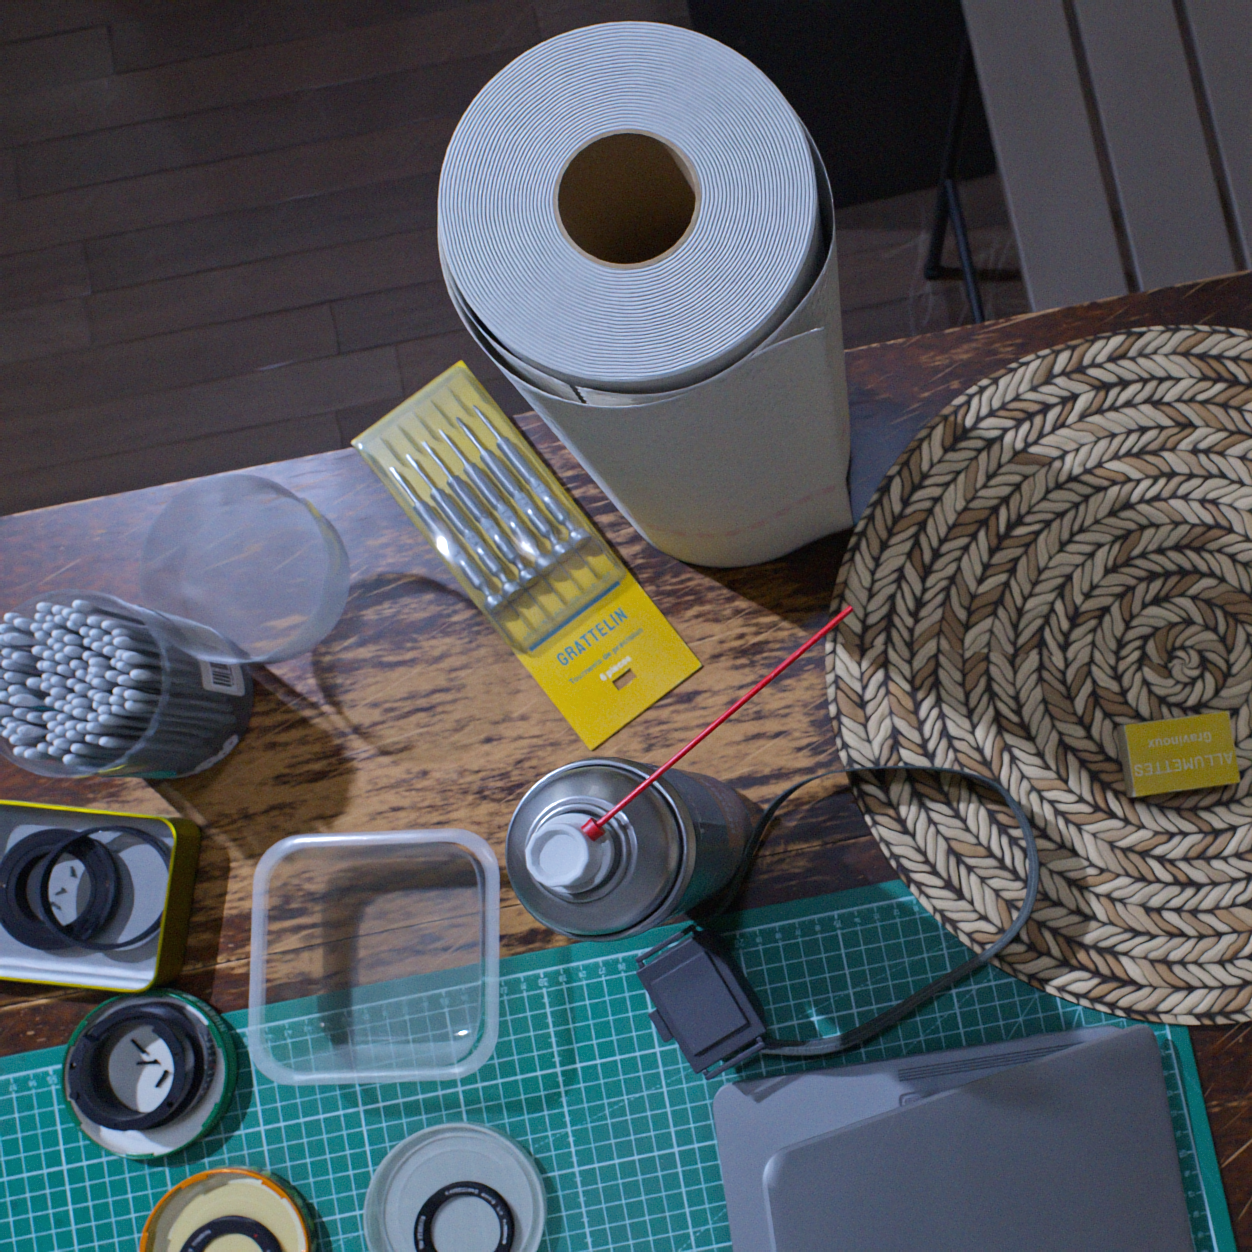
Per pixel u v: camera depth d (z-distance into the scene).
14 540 0.538
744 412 0.349
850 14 1.008
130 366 1.322
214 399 1.318
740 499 0.427
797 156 0.313
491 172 0.314
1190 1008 0.507
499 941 0.521
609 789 0.343
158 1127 0.502
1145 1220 0.476
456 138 0.314
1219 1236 0.504
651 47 0.316
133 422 1.317
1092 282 0.843
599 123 0.314
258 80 1.347
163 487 0.539
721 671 0.529
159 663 0.472
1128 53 0.856
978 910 0.510
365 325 1.322
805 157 0.313
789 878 0.521
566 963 0.517
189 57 1.350
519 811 0.347
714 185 0.312
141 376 1.321
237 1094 0.515
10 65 1.352
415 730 0.529
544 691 0.530
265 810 0.527
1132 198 0.848
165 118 1.345
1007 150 0.852
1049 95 0.855
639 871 0.339
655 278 0.311
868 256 1.320
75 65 1.351
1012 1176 0.440
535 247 0.312
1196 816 0.514
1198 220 0.846
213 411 1.317
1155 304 0.539
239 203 1.335
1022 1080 0.450
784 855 0.522
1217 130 0.852
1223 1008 0.507
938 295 1.316
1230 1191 0.508
